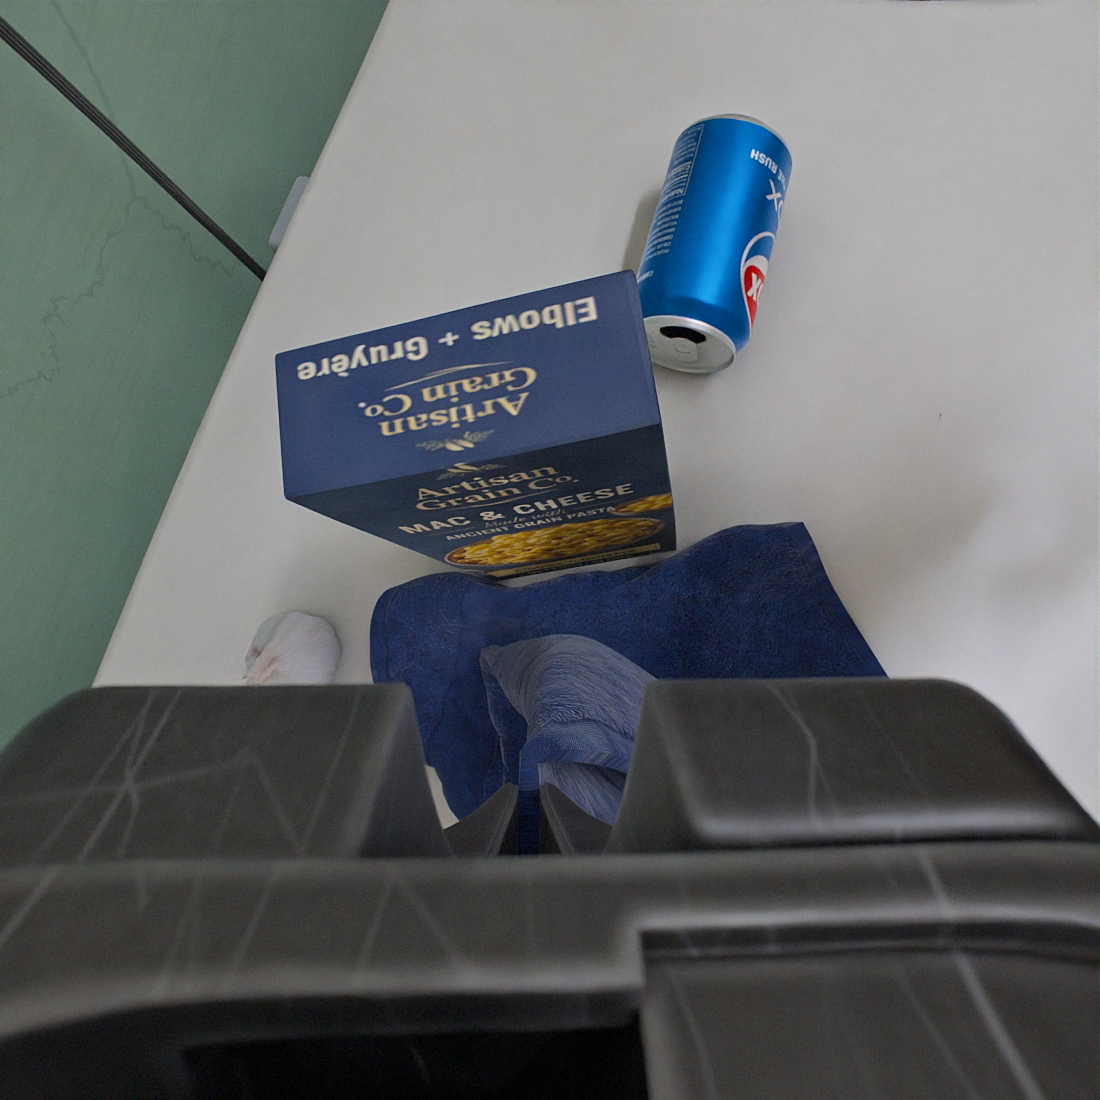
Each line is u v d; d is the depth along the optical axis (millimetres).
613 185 421
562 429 179
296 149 553
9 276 389
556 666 196
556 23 450
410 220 443
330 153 464
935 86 395
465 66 457
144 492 525
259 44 489
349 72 578
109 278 441
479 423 183
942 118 391
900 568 355
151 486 529
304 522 421
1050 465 350
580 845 86
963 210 380
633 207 417
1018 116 384
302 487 190
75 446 457
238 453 437
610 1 445
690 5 434
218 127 479
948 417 363
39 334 411
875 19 409
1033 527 347
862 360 377
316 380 194
